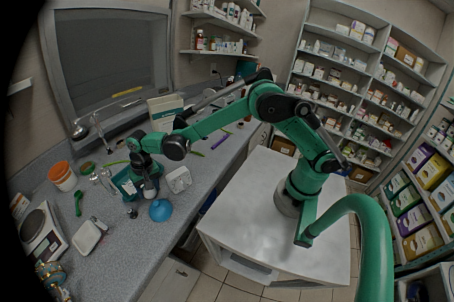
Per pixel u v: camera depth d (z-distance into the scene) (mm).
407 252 533
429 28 645
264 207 399
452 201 376
